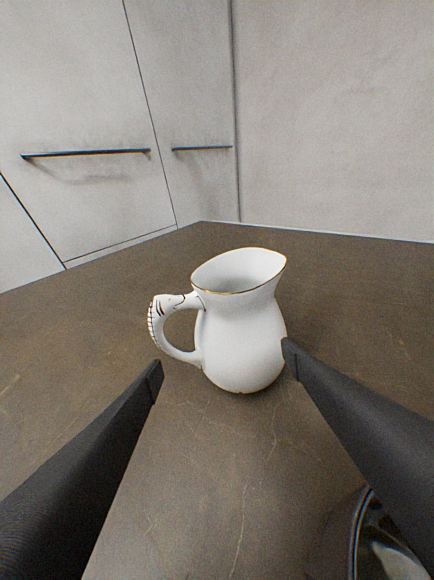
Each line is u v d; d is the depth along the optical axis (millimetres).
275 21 768
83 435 54
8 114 489
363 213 882
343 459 133
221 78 897
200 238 614
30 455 158
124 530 118
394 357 192
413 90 630
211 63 838
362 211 880
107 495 51
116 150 655
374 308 254
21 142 520
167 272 427
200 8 736
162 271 435
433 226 751
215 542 110
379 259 361
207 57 817
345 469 129
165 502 126
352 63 688
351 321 239
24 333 301
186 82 787
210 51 818
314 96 799
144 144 746
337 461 133
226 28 837
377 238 444
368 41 642
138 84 670
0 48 451
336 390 56
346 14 646
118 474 57
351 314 249
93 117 611
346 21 652
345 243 443
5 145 502
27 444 166
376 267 339
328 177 905
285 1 724
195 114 861
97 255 752
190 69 782
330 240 469
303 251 434
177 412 173
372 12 610
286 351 93
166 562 106
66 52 527
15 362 250
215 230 673
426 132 653
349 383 56
